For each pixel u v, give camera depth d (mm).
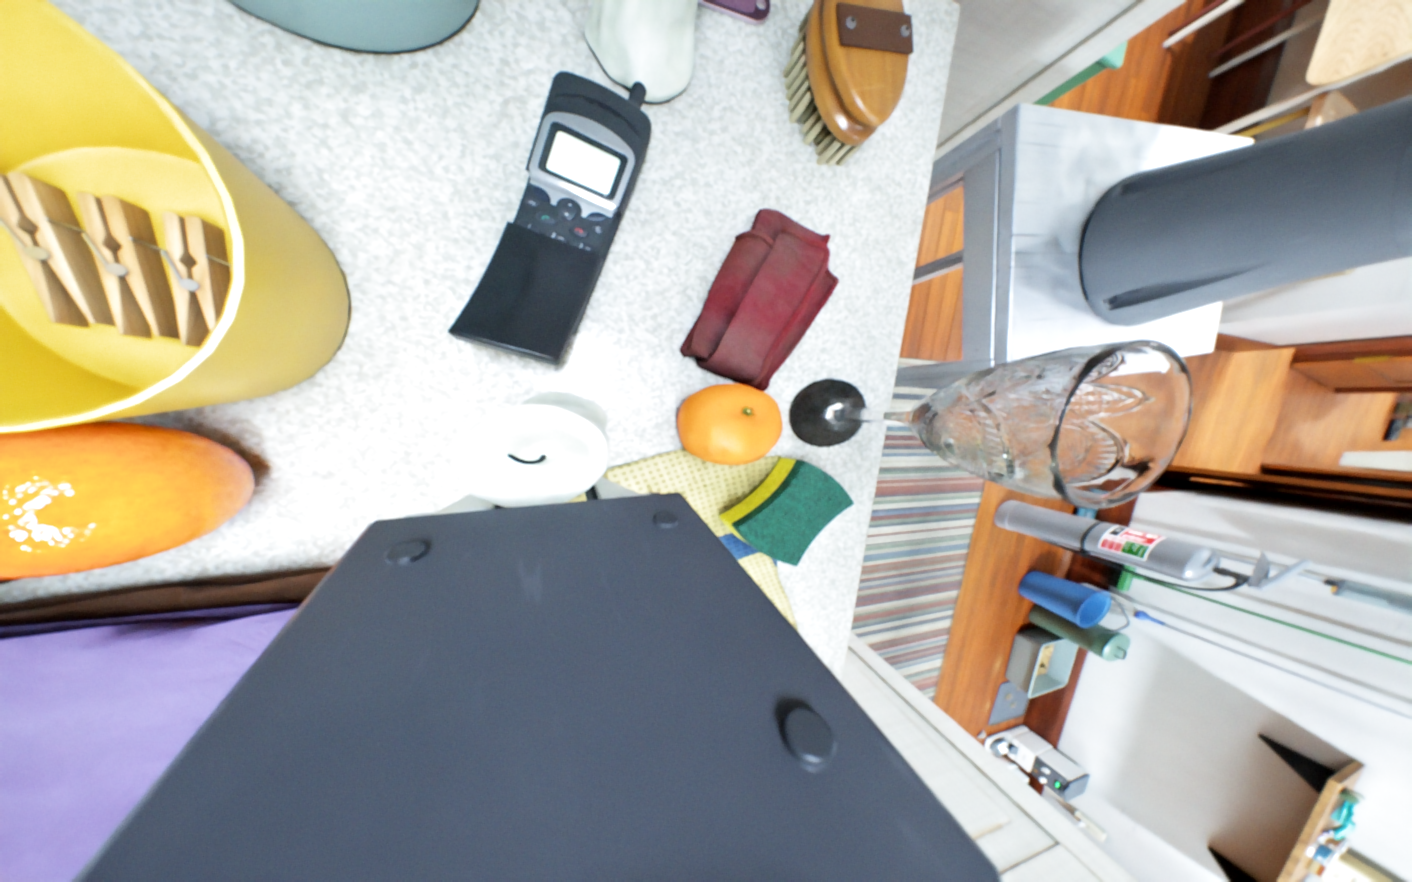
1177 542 1263
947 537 1684
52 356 137
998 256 377
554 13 168
